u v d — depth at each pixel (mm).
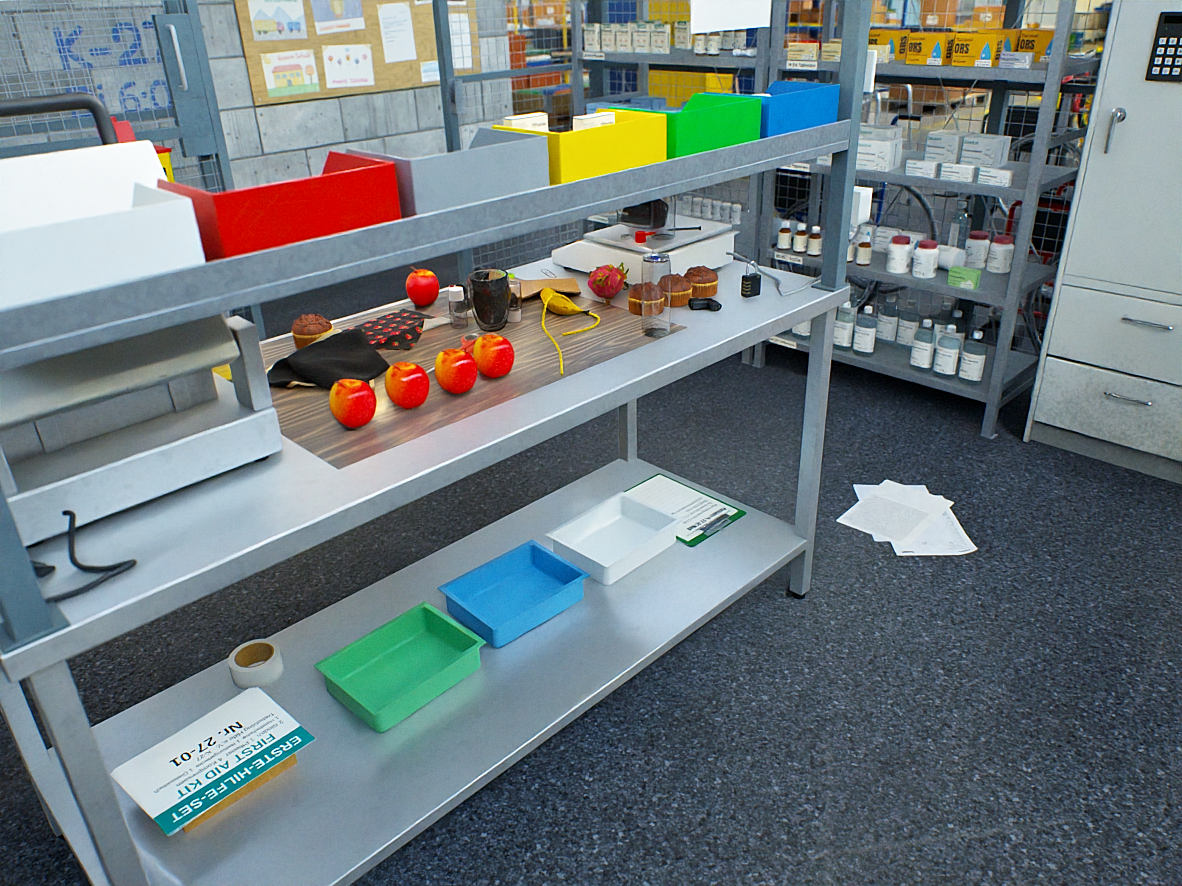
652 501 2559
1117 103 2692
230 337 1295
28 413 1128
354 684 1923
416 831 1612
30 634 1014
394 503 1323
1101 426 3044
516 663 1974
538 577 2249
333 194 1134
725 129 1637
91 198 1210
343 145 5129
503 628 2004
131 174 1245
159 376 1229
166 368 1235
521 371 1678
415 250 1222
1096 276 2896
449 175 1248
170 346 1242
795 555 2351
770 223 3661
